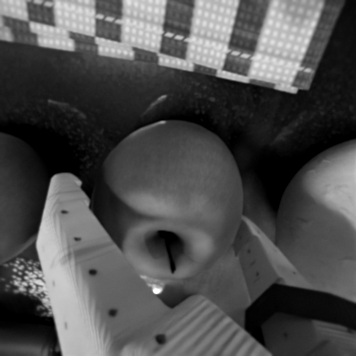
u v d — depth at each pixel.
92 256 0.055
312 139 0.115
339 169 0.091
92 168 0.134
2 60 0.110
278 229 0.113
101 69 0.108
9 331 0.200
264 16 0.087
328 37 0.091
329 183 0.091
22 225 0.102
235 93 0.108
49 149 0.130
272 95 0.107
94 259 0.054
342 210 0.085
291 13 0.086
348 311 0.067
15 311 0.213
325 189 0.092
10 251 0.103
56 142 0.128
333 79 0.102
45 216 0.061
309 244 0.094
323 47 0.093
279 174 0.126
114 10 0.090
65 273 0.051
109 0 0.088
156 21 0.090
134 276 0.054
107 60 0.106
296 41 0.091
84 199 0.071
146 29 0.092
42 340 0.192
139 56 0.101
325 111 0.109
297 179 0.111
